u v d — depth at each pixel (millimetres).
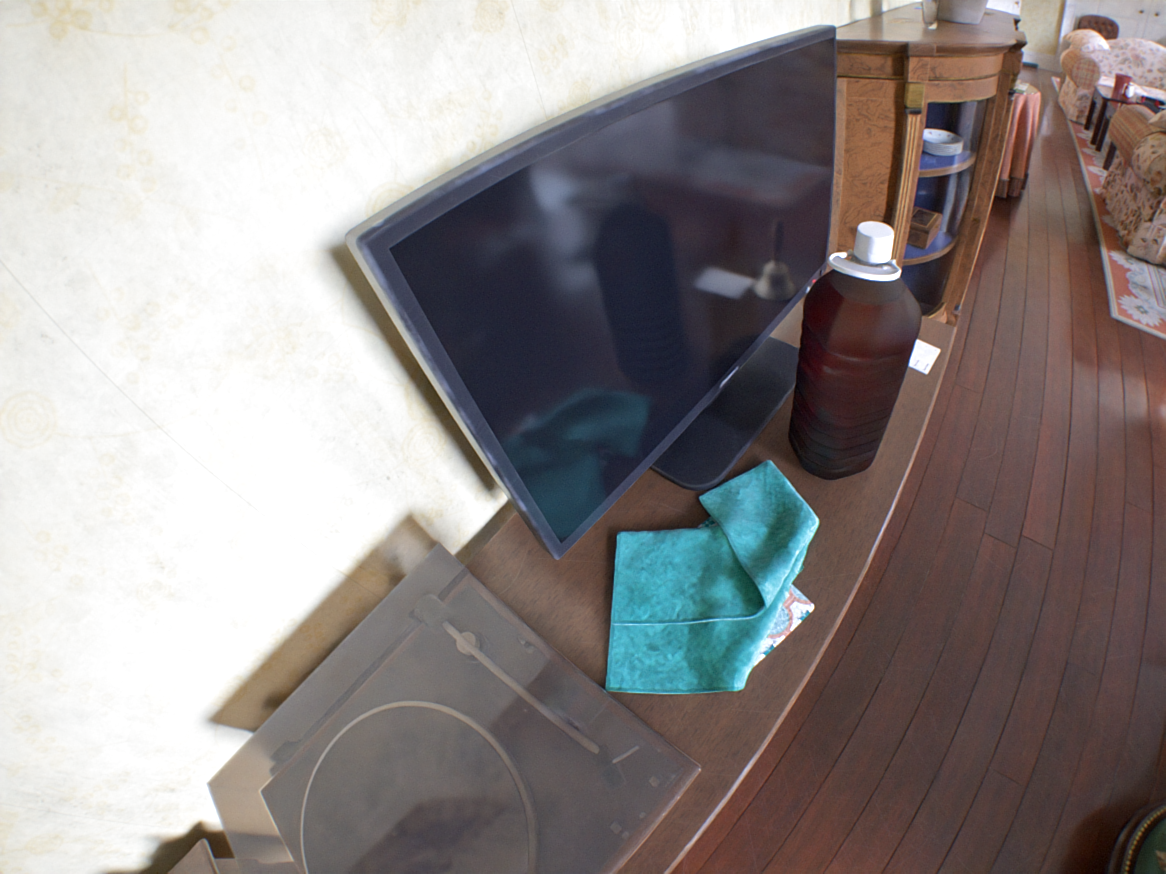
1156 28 2716
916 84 789
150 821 389
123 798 355
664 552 581
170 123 245
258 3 247
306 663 536
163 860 413
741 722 433
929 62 739
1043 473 1106
